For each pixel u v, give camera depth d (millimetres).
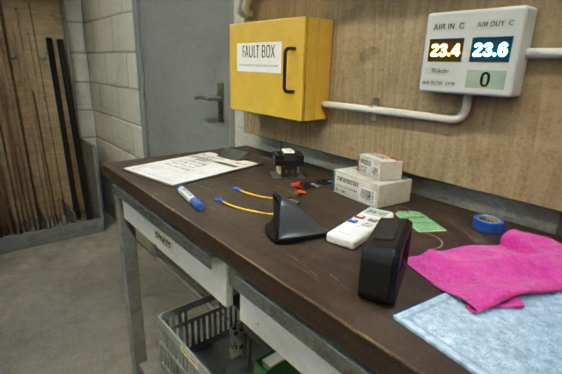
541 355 395
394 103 875
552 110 648
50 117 2763
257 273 566
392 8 840
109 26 2380
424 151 839
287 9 1086
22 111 2651
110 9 2317
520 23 623
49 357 1605
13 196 2573
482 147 744
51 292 2053
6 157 2534
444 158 807
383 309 469
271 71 1032
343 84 978
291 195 871
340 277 538
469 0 718
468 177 775
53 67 2651
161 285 2145
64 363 1576
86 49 2831
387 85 881
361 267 468
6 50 2516
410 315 453
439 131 805
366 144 954
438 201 857
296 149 1246
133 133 2368
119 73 2381
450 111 780
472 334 423
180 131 1902
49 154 2816
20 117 2549
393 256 448
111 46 2413
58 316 1863
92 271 2268
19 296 2010
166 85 1936
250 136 1429
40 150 2660
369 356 421
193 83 1721
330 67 999
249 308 662
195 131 1783
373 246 466
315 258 589
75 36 2763
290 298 514
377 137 926
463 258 582
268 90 1056
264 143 1371
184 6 1668
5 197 2585
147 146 2249
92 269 2289
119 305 1959
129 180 950
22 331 1753
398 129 878
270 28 1007
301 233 639
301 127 1123
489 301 461
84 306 1944
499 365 380
